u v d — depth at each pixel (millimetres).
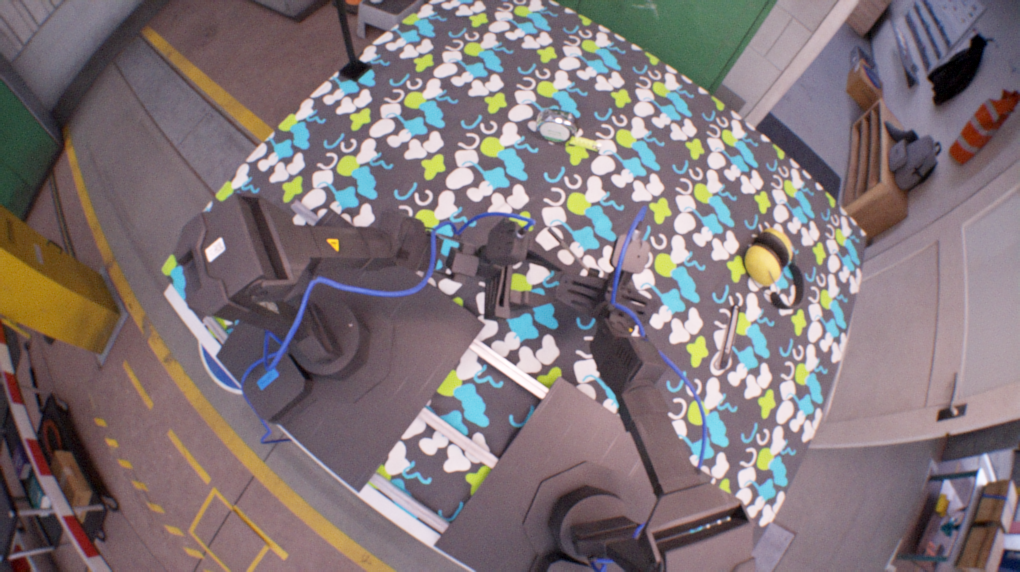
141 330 1452
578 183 905
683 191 931
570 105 969
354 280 767
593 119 963
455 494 695
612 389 480
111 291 1462
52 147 1473
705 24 970
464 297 806
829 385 826
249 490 1337
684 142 976
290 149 864
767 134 2142
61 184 1578
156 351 1439
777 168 997
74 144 1678
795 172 1004
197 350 1478
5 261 551
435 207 855
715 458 755
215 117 1822
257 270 308
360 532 1356
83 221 1544
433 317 762
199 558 1167
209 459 1345
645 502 695
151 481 1239
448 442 723
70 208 1548
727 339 826
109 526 1053
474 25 1028
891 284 1361
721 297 862
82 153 1668
